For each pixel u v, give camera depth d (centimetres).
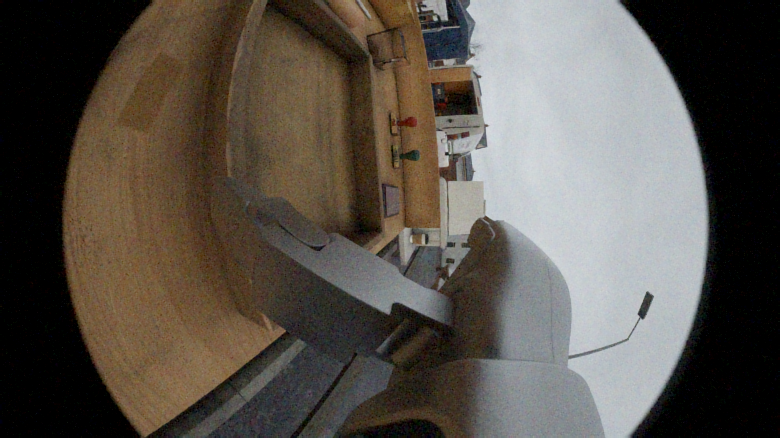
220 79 6.6
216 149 7.6
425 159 54.1
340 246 5.2
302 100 16.2
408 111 52.4
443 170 966.1
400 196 54.4
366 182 27.4
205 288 8.8
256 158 12.3
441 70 309.0
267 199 5.2
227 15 5.3
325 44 17.5
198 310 8.0
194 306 7.7
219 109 7.0
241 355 10.4
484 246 6.6
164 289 5.9
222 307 9.8
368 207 28.2
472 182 133.3
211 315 8.8
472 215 137.7
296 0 8.5
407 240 106.0
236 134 7.4
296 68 14.4
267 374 74.4
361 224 29.3
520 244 5.3
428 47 505.1
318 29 14.2
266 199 5.1
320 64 17.7
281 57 12.2
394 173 48.8
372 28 32.2
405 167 56.6
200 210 8.8
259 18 5.8
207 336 8.1
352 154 26.8
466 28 369.7
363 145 26.2
